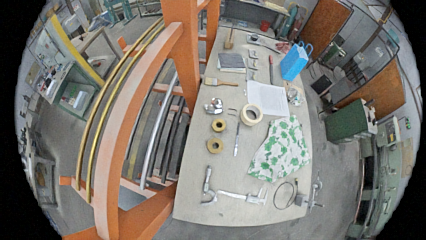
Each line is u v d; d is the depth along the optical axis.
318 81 1.821
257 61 0.814
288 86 0.743
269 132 0.585
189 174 0.479
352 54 2.075
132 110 0.196
